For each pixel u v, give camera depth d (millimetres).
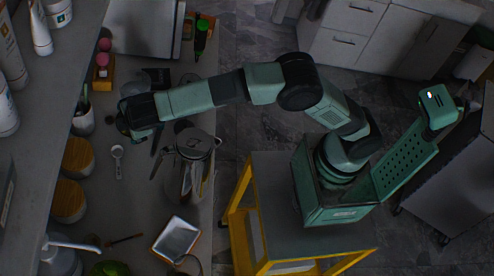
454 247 2250
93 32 774
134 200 1081
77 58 728
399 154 1060
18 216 543
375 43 2613
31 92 666
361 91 2817
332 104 860
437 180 1939
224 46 2778
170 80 1304
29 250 521
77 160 1042
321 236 1320
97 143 1153
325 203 1116
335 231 1340
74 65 718
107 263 893
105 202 1060
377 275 2058
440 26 2451
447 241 2188
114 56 1294
